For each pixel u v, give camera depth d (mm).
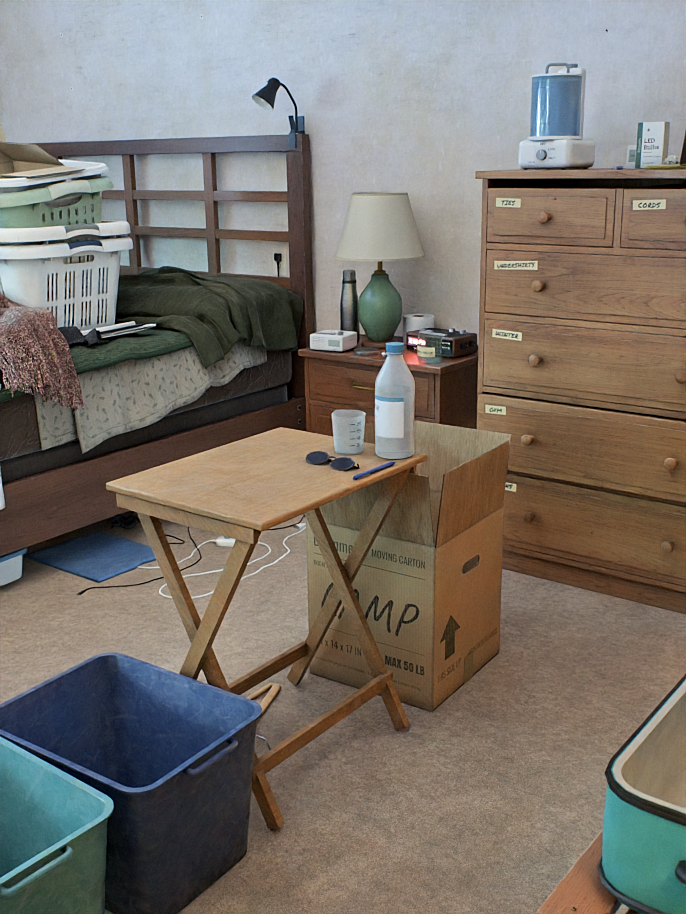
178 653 2715
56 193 3327
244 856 1918
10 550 3063
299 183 3856
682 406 2755
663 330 2739
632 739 1112
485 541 2508
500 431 3078
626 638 2765
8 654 2723
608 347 2839
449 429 2639
